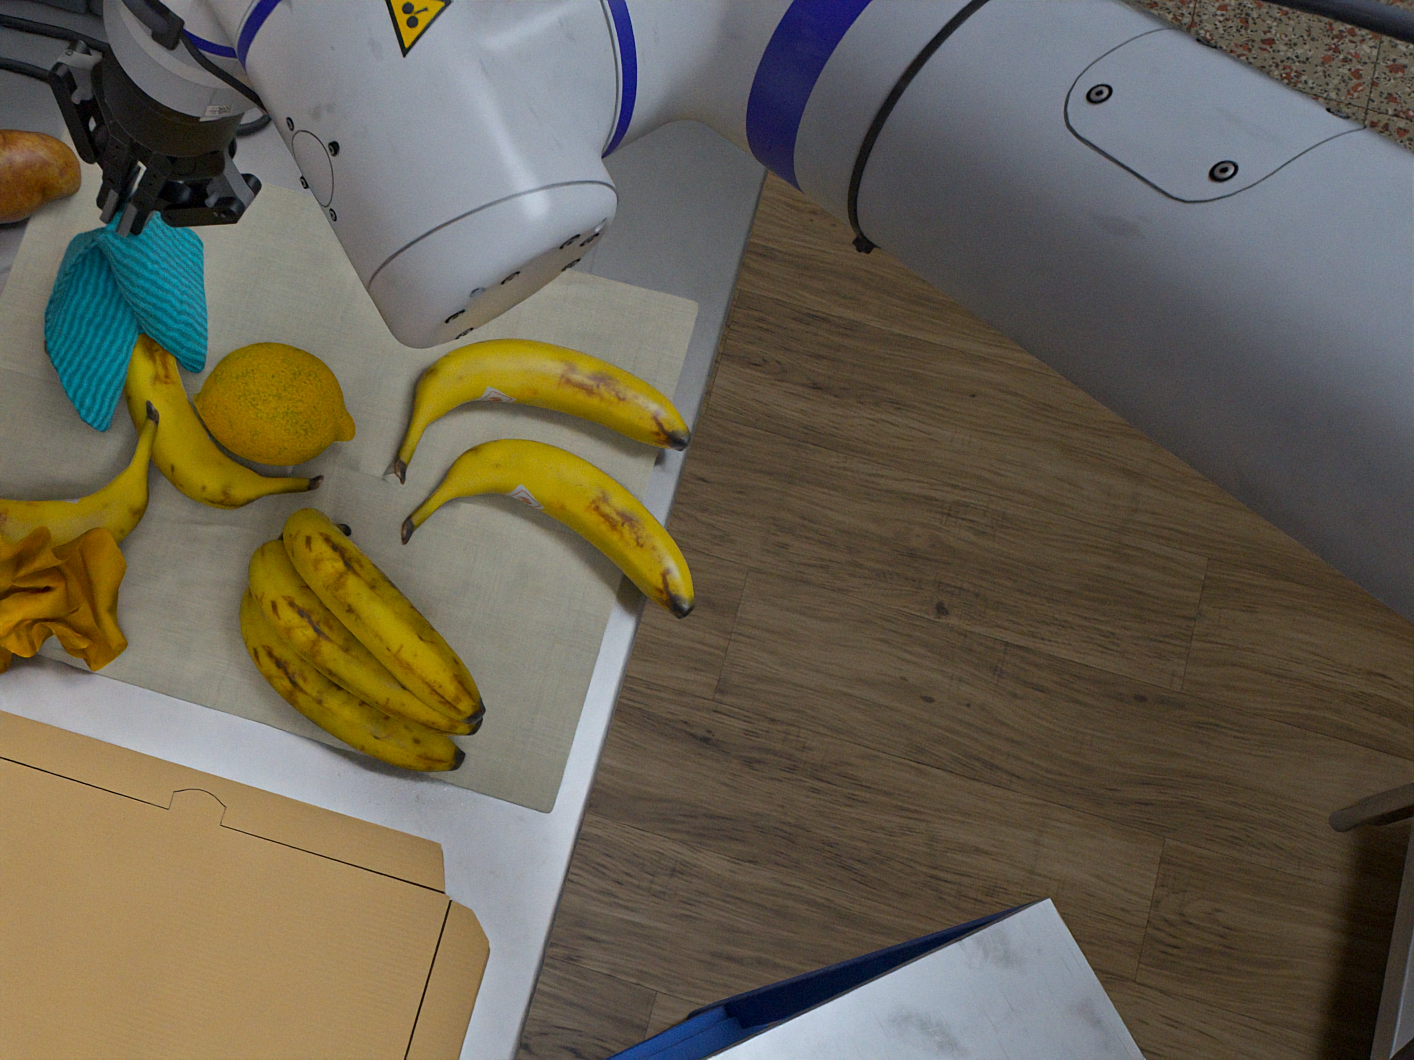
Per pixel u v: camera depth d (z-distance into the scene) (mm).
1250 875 1848
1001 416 1969
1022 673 1902
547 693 970
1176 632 1908
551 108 564
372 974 884
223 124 732
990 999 1119
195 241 993
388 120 563
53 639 983
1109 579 1923
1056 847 1859
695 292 1024
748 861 1862
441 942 887
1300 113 452
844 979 1411
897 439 1965
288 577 918
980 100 497
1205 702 1891
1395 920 1702
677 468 1000
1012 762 1880
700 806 1877
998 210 498
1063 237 483
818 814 1872
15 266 1035
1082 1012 1116
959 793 1874
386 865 896
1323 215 435
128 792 907
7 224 1043
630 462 1000
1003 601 1920
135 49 678
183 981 885
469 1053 929
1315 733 1880
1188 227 455
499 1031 931
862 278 2010
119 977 886
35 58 1067
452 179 560
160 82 685
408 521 983
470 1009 879
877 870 1857
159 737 971
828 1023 1118
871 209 544
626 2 563
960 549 1935
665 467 1000
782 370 1986
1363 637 1903
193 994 883
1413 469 420
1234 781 1871
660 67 580
